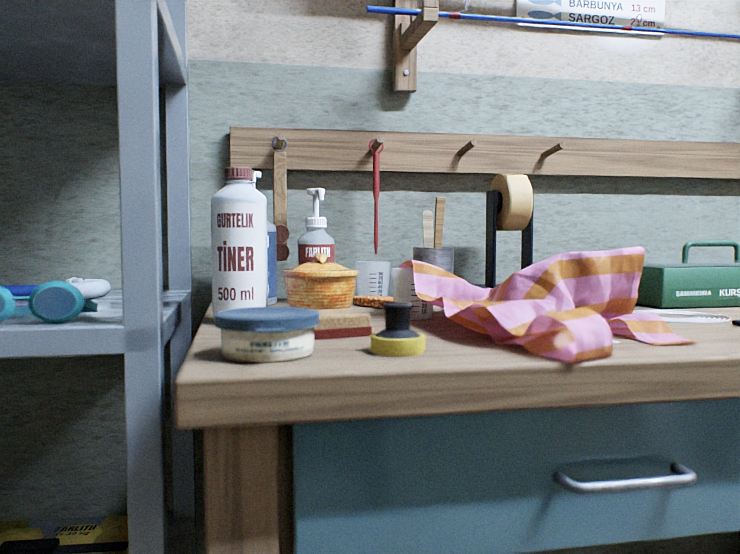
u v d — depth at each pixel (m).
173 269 1.051
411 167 1.135
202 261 1.098
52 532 1.025
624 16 1.213
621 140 1.212
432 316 0.877
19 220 1.037
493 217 1.067
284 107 1.108
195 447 1.115
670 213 1.268
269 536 0.546
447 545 0.573
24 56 0.873
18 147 1.030
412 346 0.587
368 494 0.556
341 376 0.519
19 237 1.039
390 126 1.146
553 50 1.198
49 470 1.071
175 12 1.026
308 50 1.110
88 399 1.076
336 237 1.140
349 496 0.553
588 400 0.564
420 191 1.165
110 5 0.679
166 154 1.037
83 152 1.049
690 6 1.247
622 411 0.599
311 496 0.546
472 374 0.541
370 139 1.118
